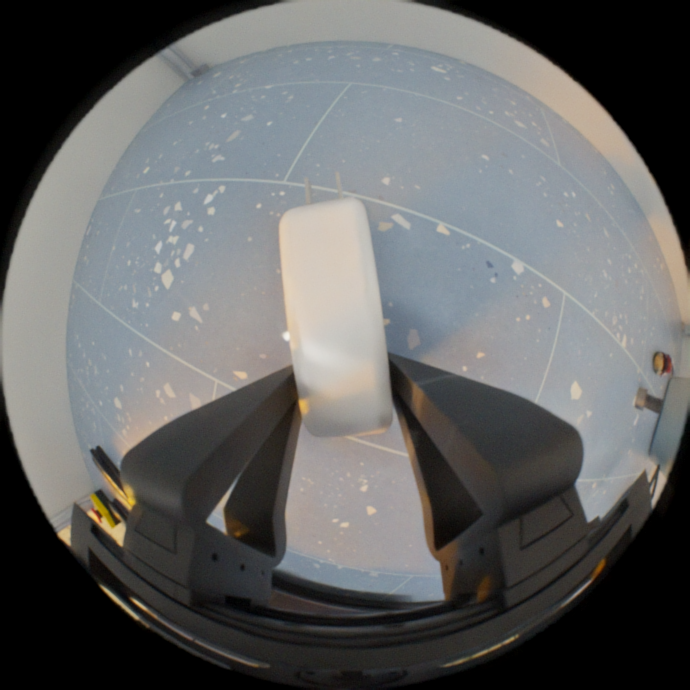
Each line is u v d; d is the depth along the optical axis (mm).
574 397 135
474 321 142
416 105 130
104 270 175
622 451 123
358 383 71
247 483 61
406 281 145
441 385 56
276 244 151
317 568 171
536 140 116
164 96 136
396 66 123
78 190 108
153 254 163
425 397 53
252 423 51
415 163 137
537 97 92
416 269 144
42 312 119
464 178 134
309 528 166
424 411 55
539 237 130
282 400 70
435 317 145
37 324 107
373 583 167
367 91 132
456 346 144
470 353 144
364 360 70
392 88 129
